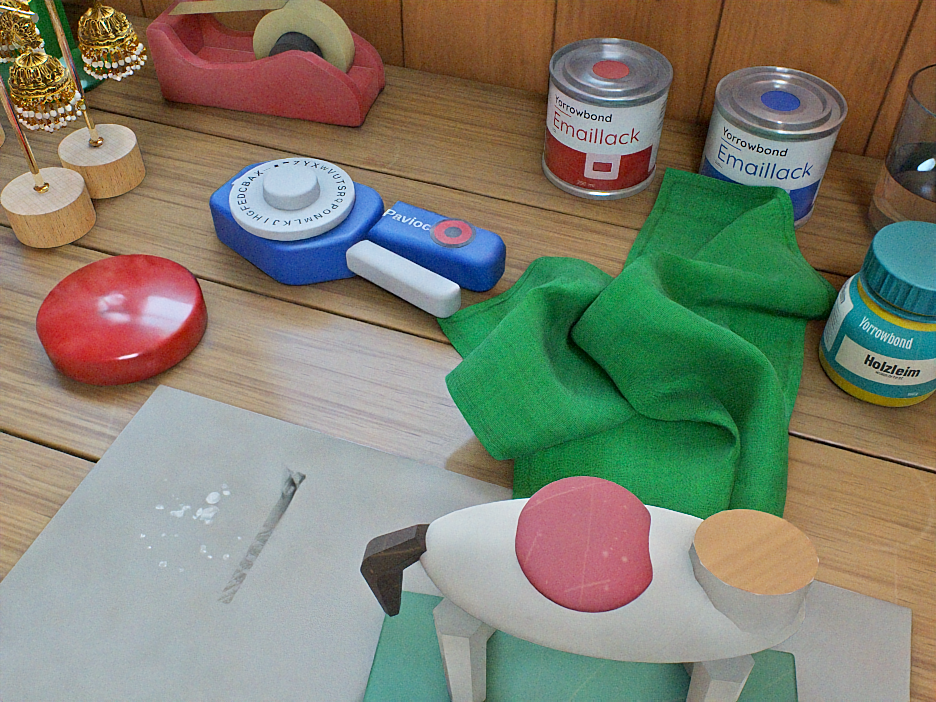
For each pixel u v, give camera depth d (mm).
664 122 631
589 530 269
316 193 503
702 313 465
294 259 494
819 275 487
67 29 649
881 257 414
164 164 591
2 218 551
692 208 550
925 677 356
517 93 656
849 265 527
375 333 485
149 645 359
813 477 422
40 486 415
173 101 645
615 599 258
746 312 483
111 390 456
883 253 416
